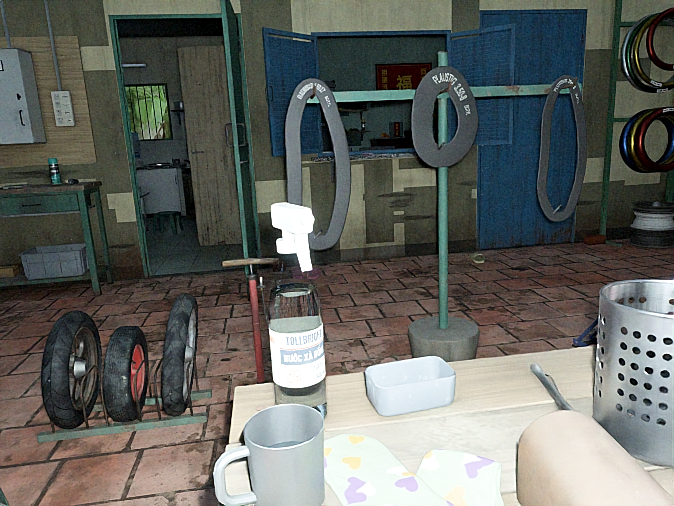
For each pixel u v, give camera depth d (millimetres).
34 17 3767
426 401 659
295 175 1998
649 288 622
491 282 3727
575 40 4444
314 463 476
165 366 1838
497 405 670
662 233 4463
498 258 4416
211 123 5249
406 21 4186
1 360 2742
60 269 3813
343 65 8497
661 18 4169
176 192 7927
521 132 4548
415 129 2034
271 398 716
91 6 3809
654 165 4408
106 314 3421
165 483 1676
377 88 8652
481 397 692
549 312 3064
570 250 4578
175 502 1585
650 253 4339
